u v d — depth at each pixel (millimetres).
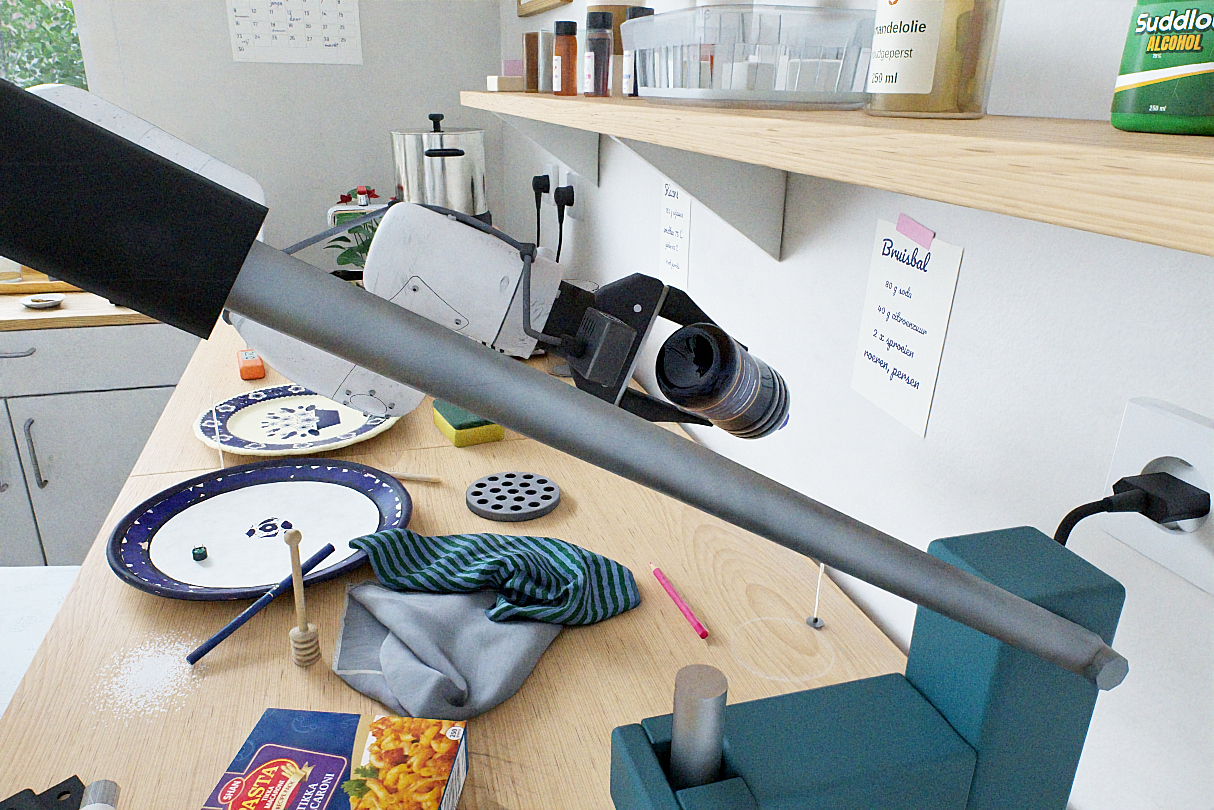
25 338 1676
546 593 683
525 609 668
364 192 1540
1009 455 563
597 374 560
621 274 1353
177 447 1001
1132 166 212
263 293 145
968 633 271
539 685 617
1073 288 501
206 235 136
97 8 1912
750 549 805
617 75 1013
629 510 875
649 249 1215
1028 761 278
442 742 510
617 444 176
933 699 292
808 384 811
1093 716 514
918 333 643
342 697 601
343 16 2051
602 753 556
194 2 1960
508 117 1352
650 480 182
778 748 270
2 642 886
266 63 2044
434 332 160
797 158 369
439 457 989
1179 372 441
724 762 270
